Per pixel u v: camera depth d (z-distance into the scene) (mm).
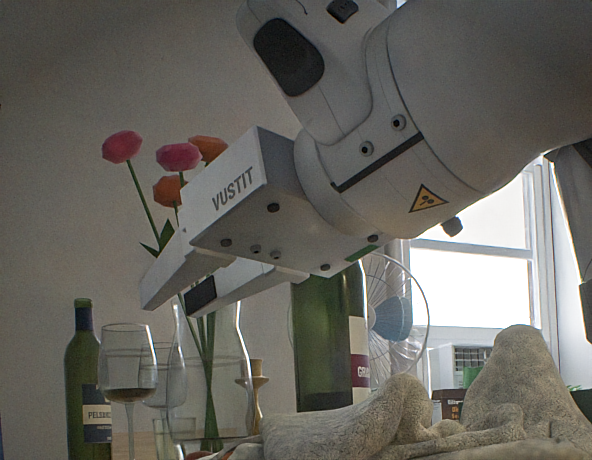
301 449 462
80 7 2022
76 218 1999
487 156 295
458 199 317
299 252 403
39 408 1939
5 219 1915
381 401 495
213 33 2202
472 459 492
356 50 302
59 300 1971
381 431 489
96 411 1226
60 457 1959
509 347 648
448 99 282
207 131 2183
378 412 490
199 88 2176
